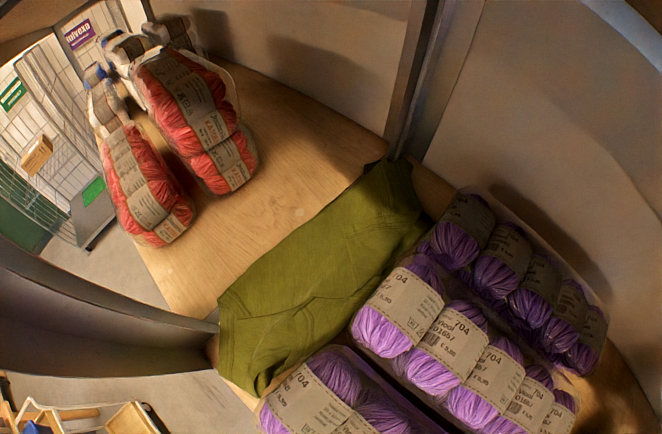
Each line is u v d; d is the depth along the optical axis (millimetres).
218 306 315
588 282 277
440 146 379
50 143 1174
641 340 189
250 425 1207
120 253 1694
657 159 103
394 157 482
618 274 216
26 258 70
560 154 225
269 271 329
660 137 88
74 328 101
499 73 223
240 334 295
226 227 367
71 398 1060
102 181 1849
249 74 574
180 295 317
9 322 51
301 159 428
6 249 56
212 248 351
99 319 119
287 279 328
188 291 320
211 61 632
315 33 375
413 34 261
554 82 175
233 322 301
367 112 445
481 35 204
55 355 75
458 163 375
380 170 390
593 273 261
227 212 379
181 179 410
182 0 528
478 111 285
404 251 341
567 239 282
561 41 136
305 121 476
